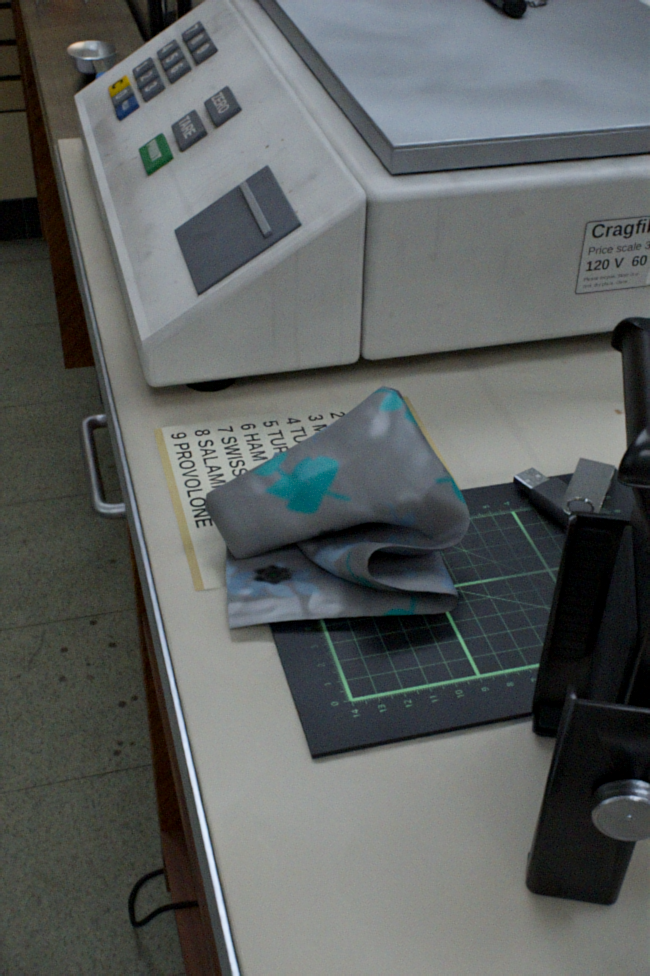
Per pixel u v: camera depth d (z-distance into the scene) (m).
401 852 0.385
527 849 0.387
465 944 0.359
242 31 0.748
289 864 0.380
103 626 1.770
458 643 0.457
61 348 2.407
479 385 0.612
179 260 0.598
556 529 0.514
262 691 0.439
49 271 2.674
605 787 0.326
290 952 0.356
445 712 0.429
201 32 0.773
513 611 0.472
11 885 1.416
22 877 1.425
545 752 0.419
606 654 0.357
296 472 0.479
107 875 1.430
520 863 0.382
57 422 2.196
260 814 0.395
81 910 1.391
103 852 1.455
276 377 0.614
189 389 0.603
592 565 0.381
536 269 0.594
